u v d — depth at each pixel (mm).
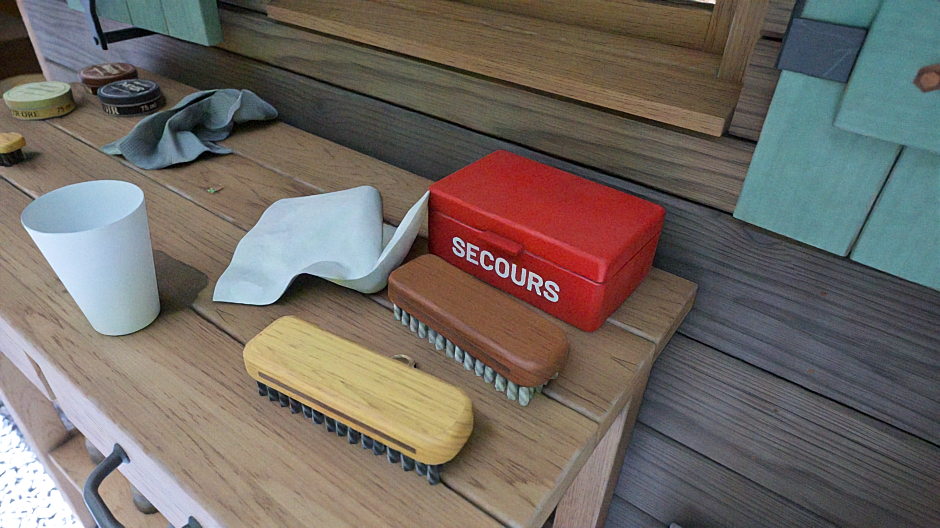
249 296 519
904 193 372
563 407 437
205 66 938
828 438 576
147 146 736
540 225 500
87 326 490
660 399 683
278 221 594
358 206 578
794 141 401
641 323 517
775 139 408
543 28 648
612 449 672
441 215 553
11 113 834
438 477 380
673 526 733
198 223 626
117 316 467
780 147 408
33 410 1040
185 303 518
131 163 733
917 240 378
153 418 416
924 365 493
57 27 1198
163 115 758
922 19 319
